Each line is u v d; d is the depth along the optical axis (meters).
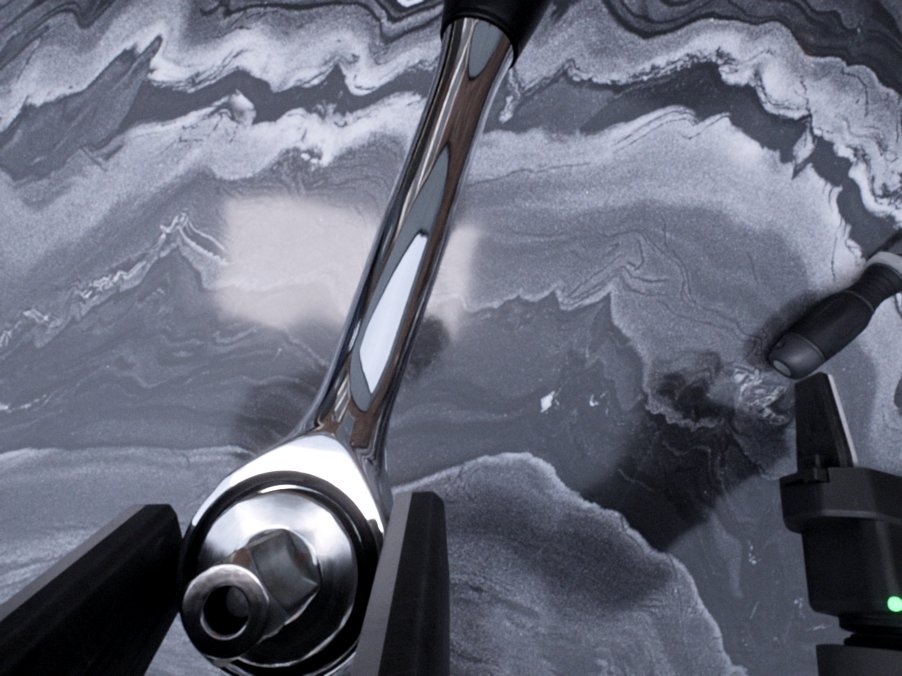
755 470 0.356
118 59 0.314
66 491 0.338
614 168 0.333
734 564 0.362
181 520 0.343
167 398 0.335
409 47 0.320
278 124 0.322
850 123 0.336
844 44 0.331
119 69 0.315
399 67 0.321
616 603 0.362
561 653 0.364
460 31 0.117
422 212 0.110
